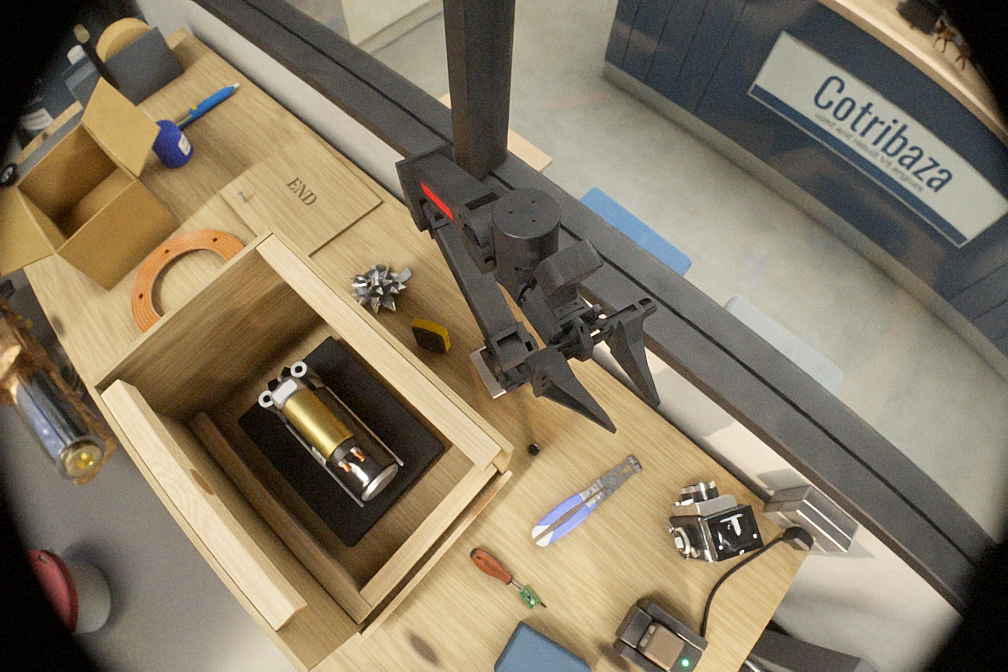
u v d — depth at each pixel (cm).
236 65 116.3
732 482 78.8
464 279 70.9
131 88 102.5
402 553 64.2
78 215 92.7
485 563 69.9
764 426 64.0
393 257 92.6
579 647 68.1
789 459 64.4
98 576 137.9
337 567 63.9
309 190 96.8
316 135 104.0
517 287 45.7
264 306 67.7
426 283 90.7
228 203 95.9
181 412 66.9
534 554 73.1
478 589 70.8
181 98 107.8
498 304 71.6
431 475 71.9
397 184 97.6
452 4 49.7
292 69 89.3
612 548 74.0
